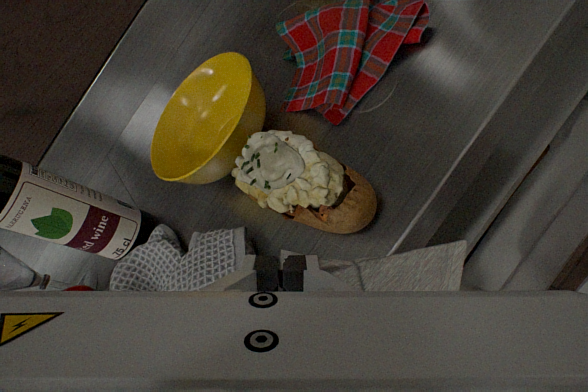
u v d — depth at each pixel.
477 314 0.100
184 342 0.088
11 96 0.605
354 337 0.091
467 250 0.533
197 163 0.480
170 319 0.097
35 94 0.622
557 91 0.534
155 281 0.441
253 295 0.108
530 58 0.282
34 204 0.398
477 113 0.291
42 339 0.089
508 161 0.539
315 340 0.090
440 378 0.078
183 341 0.089
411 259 0.197
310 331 0.093
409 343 0.089
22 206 0.391
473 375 0.079
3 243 0.693
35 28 0.584
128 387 0.078
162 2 0.667
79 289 0.489
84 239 0.445
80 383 0.077
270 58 0.503
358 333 0.092
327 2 0.473
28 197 0.393
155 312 0.100
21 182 0.390
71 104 0.659
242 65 0.438
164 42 0.698
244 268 0.146
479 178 0.555
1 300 0.104
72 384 0.077
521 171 0.523
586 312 0.101
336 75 0.372
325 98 0.373
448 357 0.084
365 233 0.311
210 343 0.088
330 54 0.385
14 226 0.400
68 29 0.609
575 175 0.701
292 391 0.077
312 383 0.078
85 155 0.707
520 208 0.737
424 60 0.343
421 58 0.346
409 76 0.346
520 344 0.089
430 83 0.329
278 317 0.098
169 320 0.097
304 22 0.412
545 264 0.890
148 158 0.612
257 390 0.078
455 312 0.101
